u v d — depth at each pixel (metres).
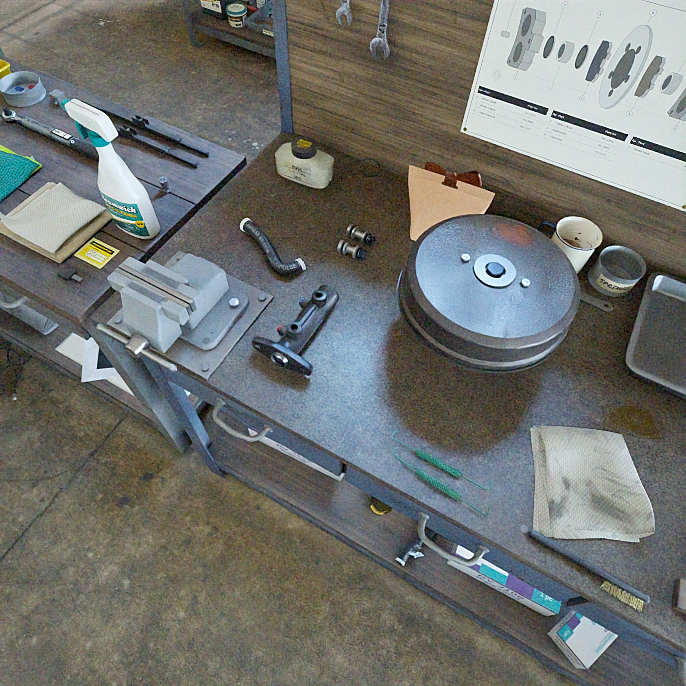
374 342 0.885
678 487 0.763
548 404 0.830
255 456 1.534
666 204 0.870
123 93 2.758
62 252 1.009
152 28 3.122
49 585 1.475
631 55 0.735
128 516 1.584
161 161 1.181
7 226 1.014
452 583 1.362
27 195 1.109
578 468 0.761
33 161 1.143
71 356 1.698
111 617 1.437
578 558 0.695
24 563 1.505
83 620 1.431
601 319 0.925
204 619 1.441
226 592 1.479
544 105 0.849
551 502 0.740
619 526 0.723
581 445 0.768
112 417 1.758
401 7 0.847
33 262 1.010
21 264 1.006
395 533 1.426
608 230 0.962
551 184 0.950
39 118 1.253
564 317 0.722
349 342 0.883
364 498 1.476
